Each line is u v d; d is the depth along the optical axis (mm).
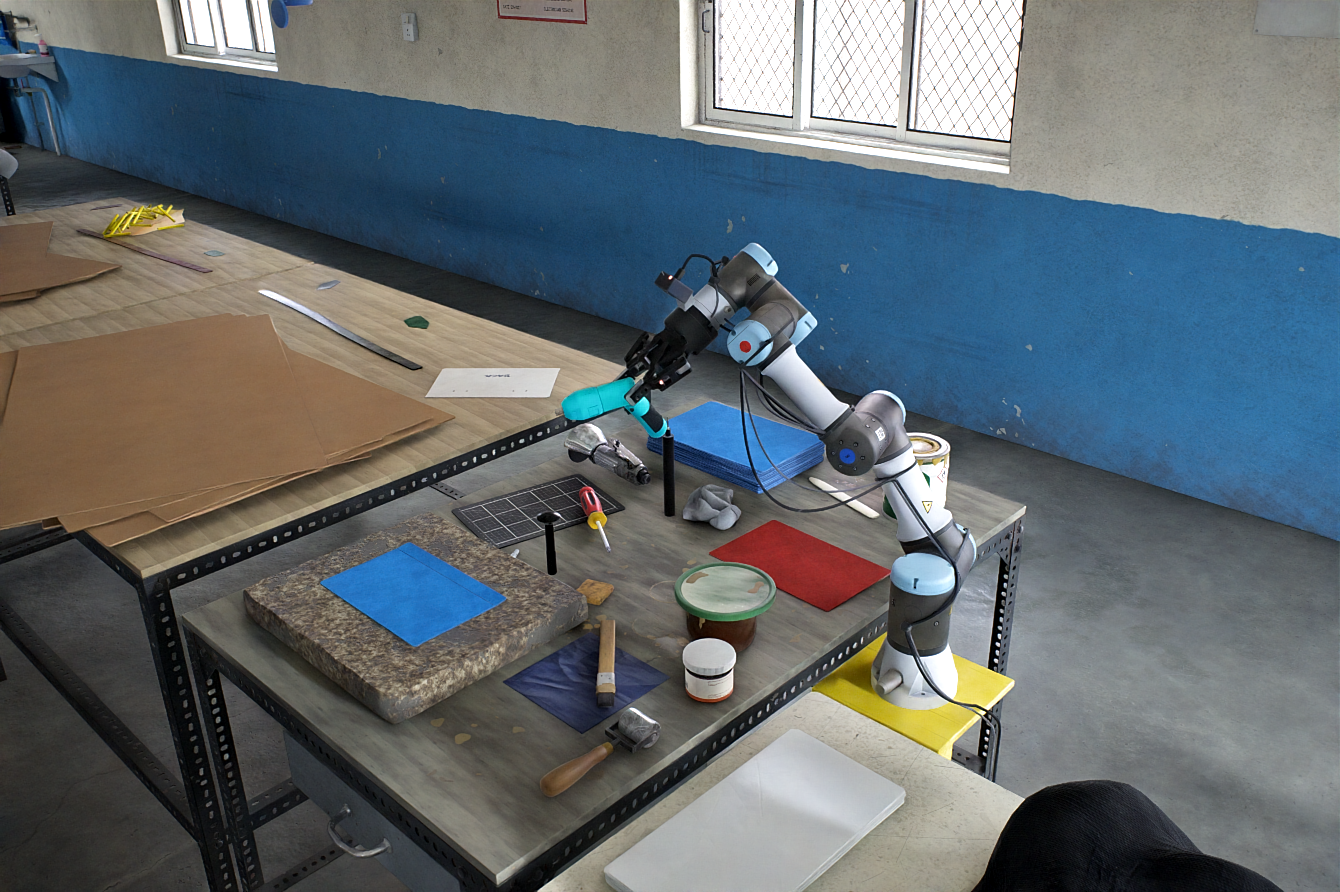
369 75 6274
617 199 5208
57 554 3544
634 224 5181
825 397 1655
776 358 1648
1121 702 2786
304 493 2197
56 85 9465
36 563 3496
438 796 1429
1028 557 3419
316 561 1872
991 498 2125
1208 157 3387
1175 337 3622
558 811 1401
